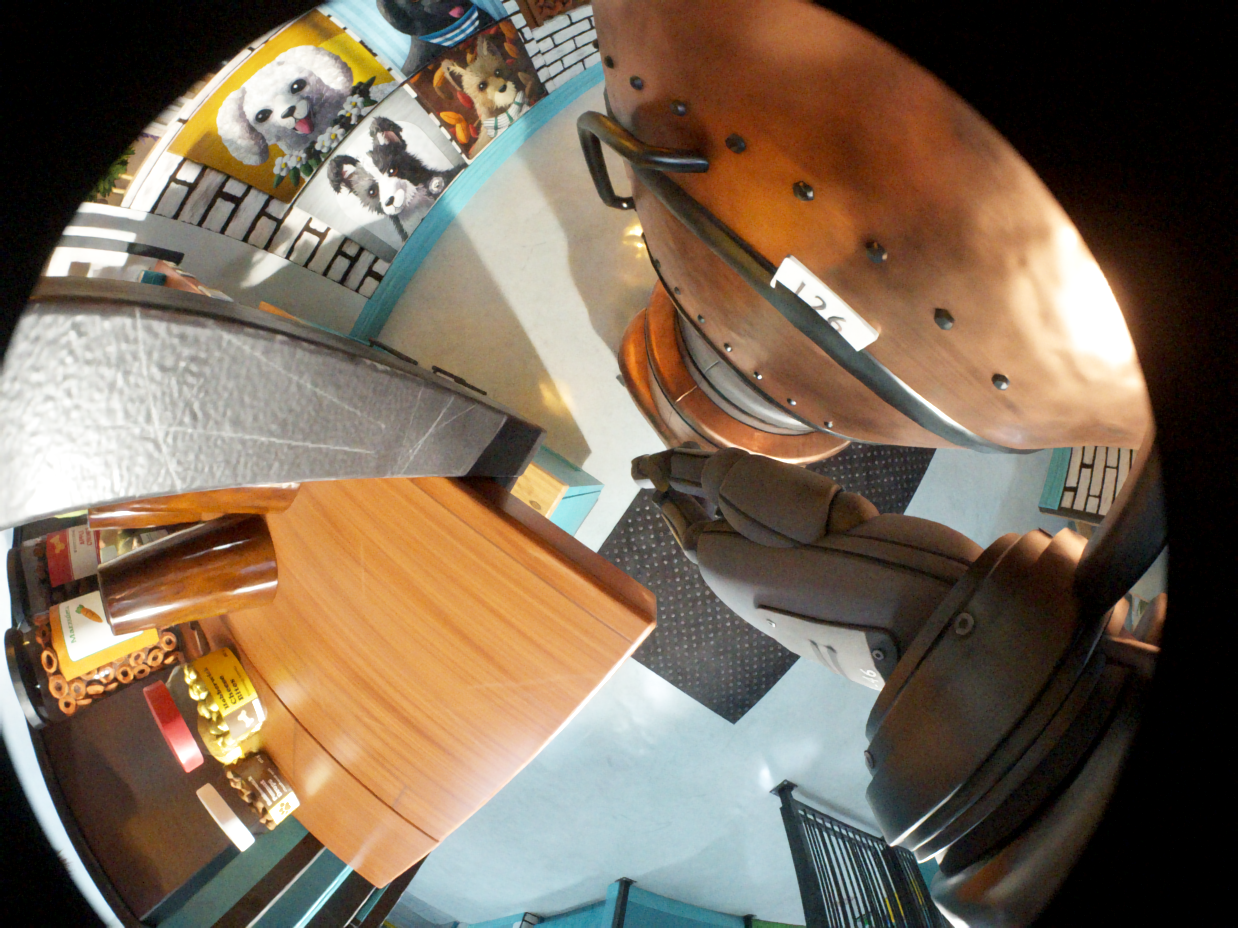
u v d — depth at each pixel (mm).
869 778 934
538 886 1499
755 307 127
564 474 610
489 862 1532
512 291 926
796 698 963
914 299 52
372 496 116
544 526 118
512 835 1405
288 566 137
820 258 70
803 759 992
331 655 140
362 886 267
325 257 655
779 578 70
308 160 336
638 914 1159
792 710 973
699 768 1092
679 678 1040
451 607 117
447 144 590
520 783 1296
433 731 133
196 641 209
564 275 882
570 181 790
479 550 110
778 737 1001
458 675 122
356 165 457
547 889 1489
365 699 140
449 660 122
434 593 117
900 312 61
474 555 111
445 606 117
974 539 696
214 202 230
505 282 924
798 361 138
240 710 149
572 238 847
